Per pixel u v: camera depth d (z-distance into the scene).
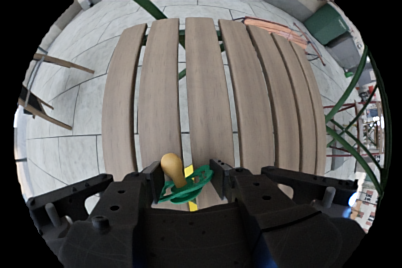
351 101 0.972
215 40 0.116
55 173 0.419
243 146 0.118
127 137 0.104
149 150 0.107
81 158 0.487
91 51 0.477
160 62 0.108
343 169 0.824
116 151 0.103
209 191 0.113
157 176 0.075
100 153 0.512
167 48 0.109
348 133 0.252
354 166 0.986
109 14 0.463
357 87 1.142
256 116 0.120
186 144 0.572
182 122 0.570
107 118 0.101
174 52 0.110
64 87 0.441
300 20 0.757
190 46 0.112
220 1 0.611
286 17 0.734
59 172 0.435
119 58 0.102
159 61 0.108
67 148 0.463
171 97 0.110
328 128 0.221
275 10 0.712
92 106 0.503
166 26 0.108
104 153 0.101
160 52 0.108
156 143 0.108
